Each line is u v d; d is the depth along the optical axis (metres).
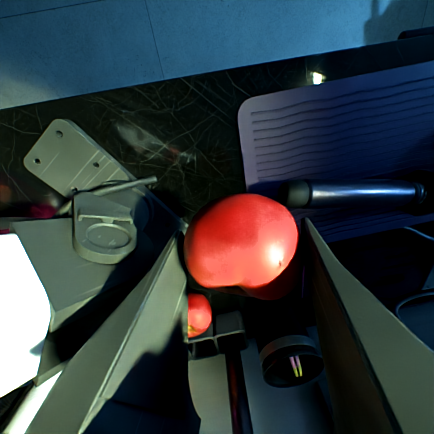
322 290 0.070
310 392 0.296
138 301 0.073
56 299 0.078
